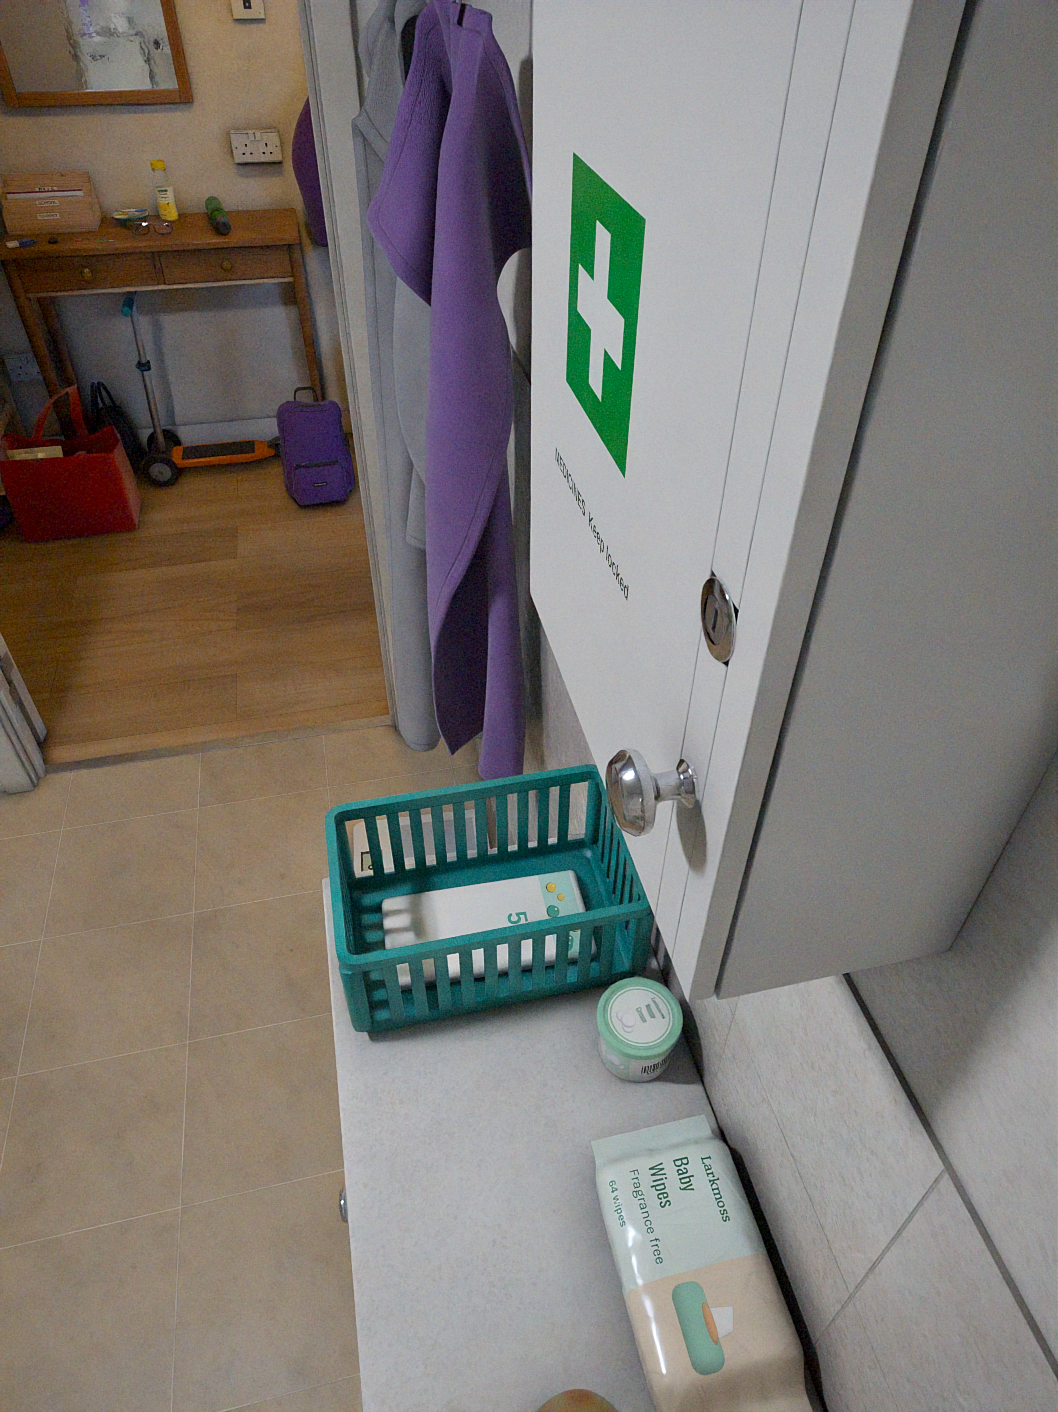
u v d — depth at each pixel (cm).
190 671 257.2
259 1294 147.2
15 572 290.5
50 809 219.9
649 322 33.9
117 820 217.8
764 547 27.3
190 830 215.9
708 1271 68.8
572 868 101.9
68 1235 153.0
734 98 25.1
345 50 143.3
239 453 335.1
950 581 27.9
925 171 20.1
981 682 31.4
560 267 44.6
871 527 25.8
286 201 306.4
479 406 104.3
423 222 96.3
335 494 317.7
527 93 96.5
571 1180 78.3
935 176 19.9
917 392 23.3
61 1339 142.4
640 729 42.7
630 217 34.1
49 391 299.2
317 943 194.2
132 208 297.7
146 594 283.1
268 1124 166.7
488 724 134.3
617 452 39.9
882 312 21.7
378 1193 77.4
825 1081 59.0
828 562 26.6
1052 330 23.0
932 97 18.9
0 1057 175.1
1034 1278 41.4
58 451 299.7
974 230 20.8
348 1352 141.7
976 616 29.2
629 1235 70.7
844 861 36.8
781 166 23.2
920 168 19.8
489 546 119.2
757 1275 68.8
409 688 175.9
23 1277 148.4
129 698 248.7
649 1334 66.3
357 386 178.1
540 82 43.3
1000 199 20.5
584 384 43.3
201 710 245.7
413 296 128.5
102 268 279.6
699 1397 64.2
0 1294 146.6
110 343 322.3
